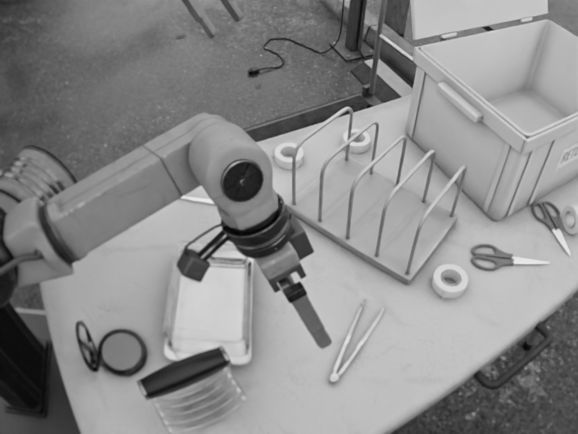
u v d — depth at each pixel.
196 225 0.726
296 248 0.468
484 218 0.875
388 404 0.532
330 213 0.797
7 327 0.624
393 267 0.723
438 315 0.676
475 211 0.887
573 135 0.887
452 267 0.740
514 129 0.786
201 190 0.795
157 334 0.536
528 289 0.742
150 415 0.429
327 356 0.581
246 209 0.410
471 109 0.844
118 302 0.557
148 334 0.531
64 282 0.548
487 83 1.166
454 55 1.042
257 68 2.419
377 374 0.571
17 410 0.601
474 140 0.876
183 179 0.432
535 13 1.177
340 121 1.052
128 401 0.434
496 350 0.634
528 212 0.904
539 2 1.183
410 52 2.688
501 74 1.185
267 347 0.571
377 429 0.498
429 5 0.976
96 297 0.549
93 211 0.371
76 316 0.509
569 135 0.874
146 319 0.550
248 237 0.416
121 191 0.390
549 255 0.814
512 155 0.804
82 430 0.371
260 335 0.585
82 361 0.455
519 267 0.782
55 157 0.609
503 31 1.109
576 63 1.152
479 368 0.611
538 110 1.215
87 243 0.368
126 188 0.393
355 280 0.707
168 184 0.422
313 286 0.681
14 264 0.298
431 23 0.984
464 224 0.854
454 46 1.028
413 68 2.597
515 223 0.874
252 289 0.650
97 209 0.374
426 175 0.953
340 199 0.831
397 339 0.627
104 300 0.551
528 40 1.189
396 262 0.733
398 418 0.517
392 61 2.716
